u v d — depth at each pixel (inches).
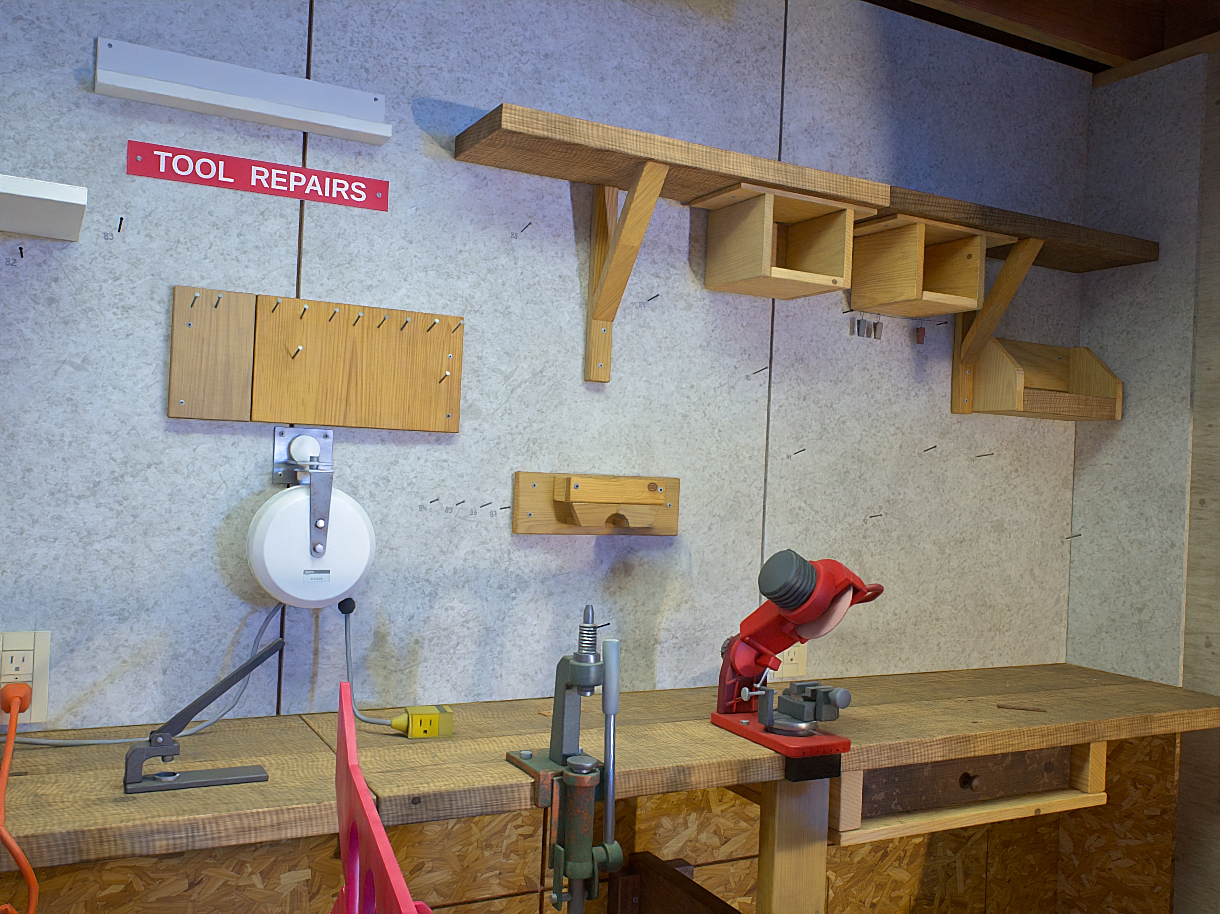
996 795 64.84
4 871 38.96
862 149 77.01
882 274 73.71
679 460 70.18
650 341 69.03
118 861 54.81
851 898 77.53
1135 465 82.97
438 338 61.49
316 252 59.03
